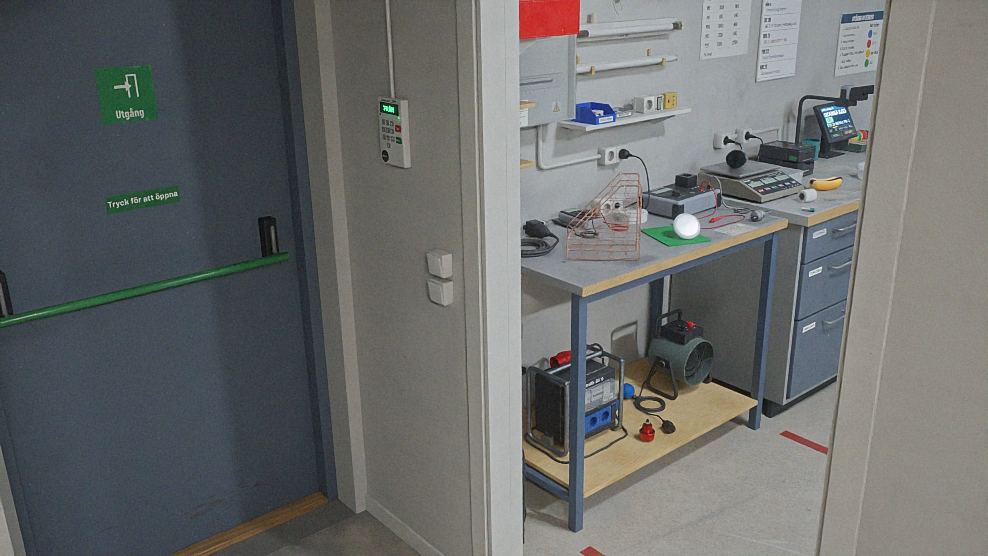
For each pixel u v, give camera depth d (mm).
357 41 2468
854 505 1546
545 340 3500
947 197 1312
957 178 1295
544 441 3217
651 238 3090
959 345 1349
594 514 3057
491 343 2326
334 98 2621
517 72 2151
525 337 3420
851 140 4478
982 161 1263
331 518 3061
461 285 2349
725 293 3712
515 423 2467
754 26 3878
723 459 3382
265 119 2699
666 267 2877
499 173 2195
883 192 1374
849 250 3624
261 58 2642
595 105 3278
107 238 2480
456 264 2344
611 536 2938
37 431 2488
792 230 3392
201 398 2794
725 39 3762
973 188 1281
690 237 3046
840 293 3667
